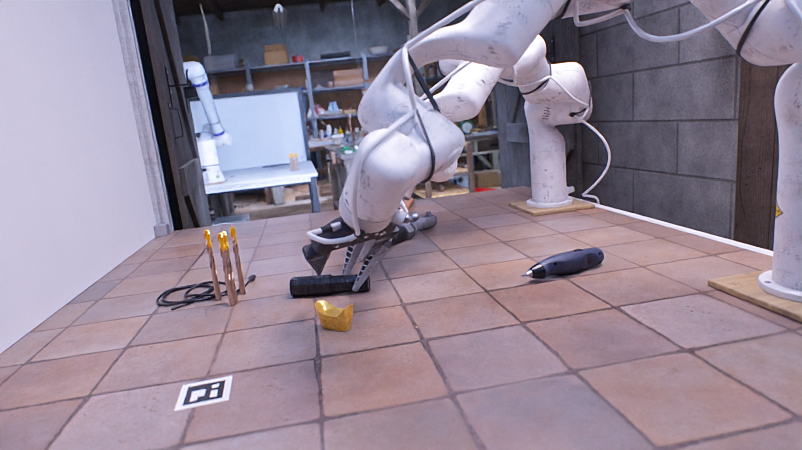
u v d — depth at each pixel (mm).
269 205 7582
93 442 520
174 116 2122
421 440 472
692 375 531
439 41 610
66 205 1050
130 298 993
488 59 626
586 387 530
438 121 618
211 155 3421
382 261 1071
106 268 1204
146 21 1818
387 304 823
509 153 3234
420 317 757
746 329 617
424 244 1174
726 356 561
